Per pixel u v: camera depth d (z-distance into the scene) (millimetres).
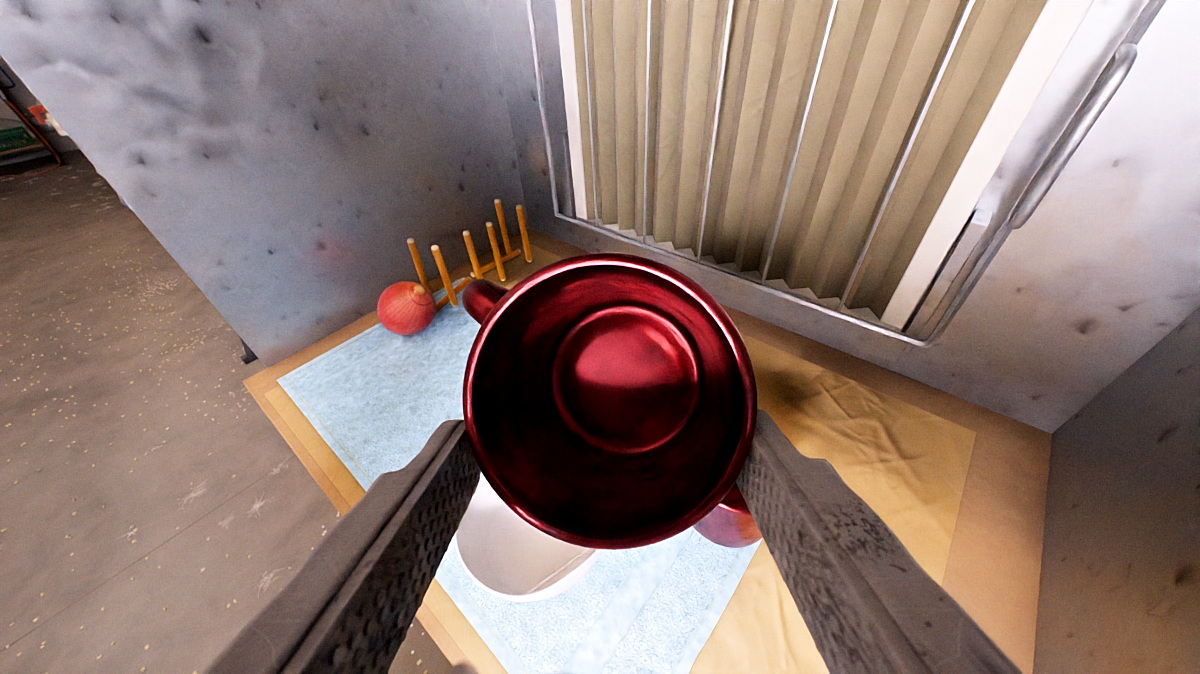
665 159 511
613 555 352
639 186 554
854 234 422
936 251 375
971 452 409
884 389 472
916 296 405
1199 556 217
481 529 343
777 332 551
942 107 325
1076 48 282
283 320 542
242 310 503
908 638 62
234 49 410
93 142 368
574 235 676
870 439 425
